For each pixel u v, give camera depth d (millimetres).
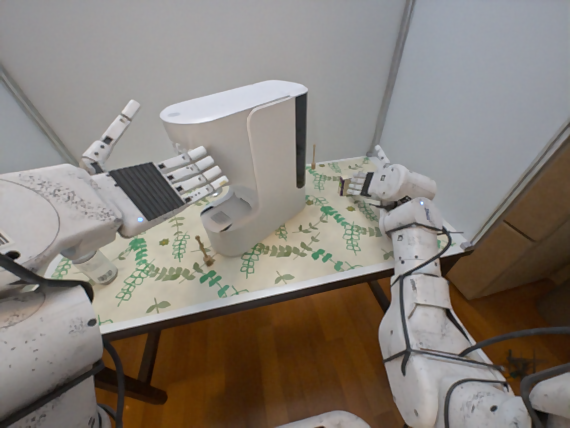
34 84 604
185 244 645
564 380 145
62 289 174
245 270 572
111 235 225
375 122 909
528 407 161
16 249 146
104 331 472
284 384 1028
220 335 1195
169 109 410
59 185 179
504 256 1018
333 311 1272
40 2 513
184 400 996
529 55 427
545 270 1224
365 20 673
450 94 599
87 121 687
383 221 487
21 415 145
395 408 954
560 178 787
